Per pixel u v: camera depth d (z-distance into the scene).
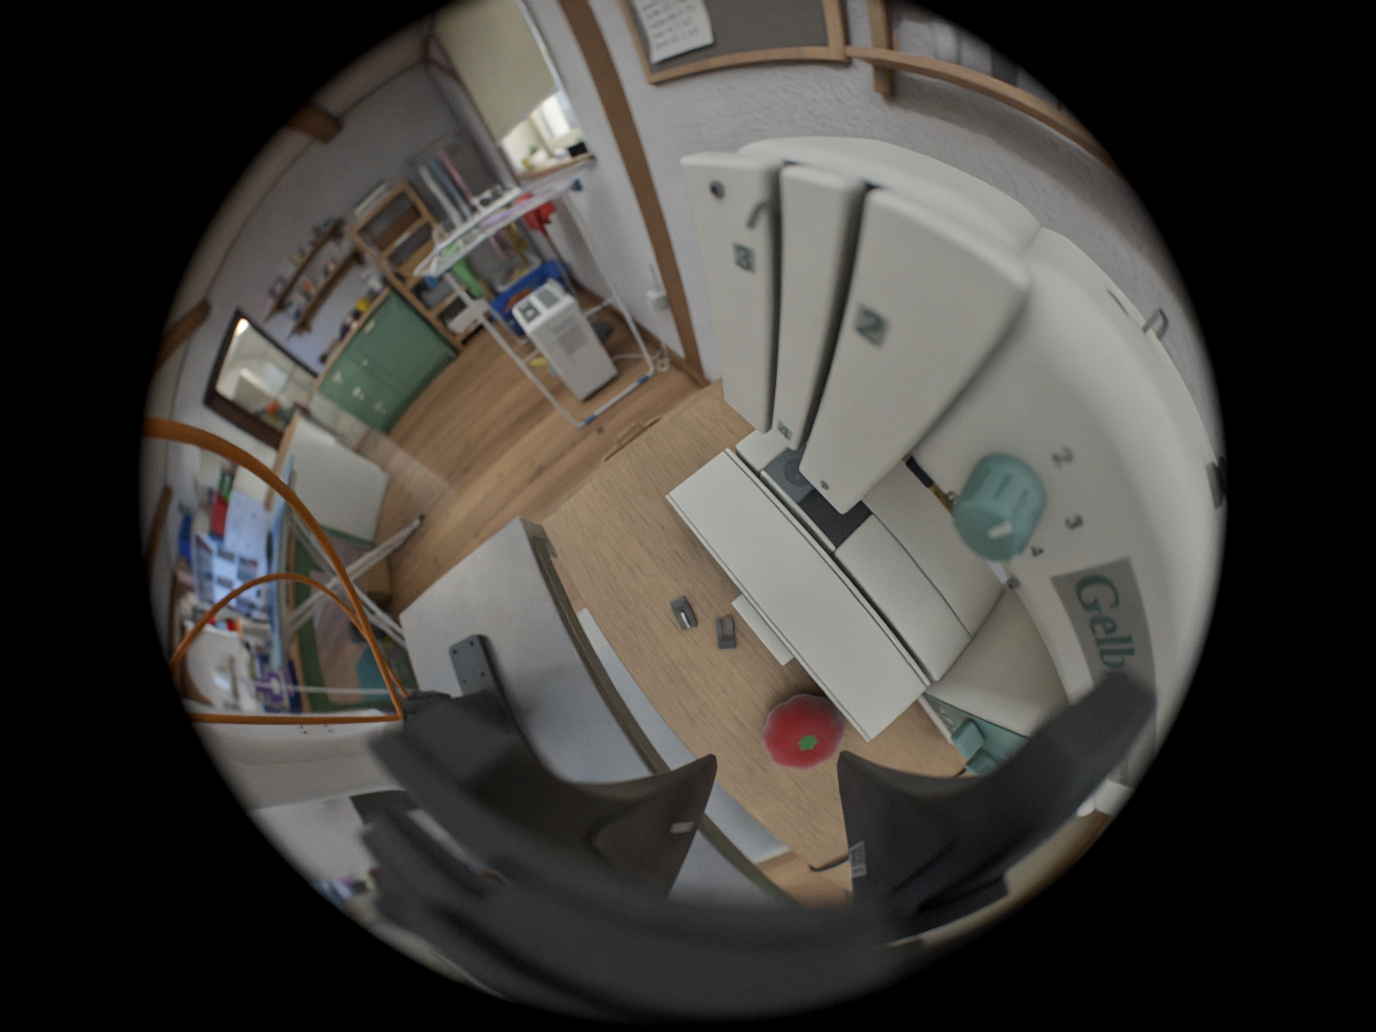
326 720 0.058
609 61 0.161
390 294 1.172
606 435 1.297
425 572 1.277
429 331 1.607
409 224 0.942
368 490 1.468
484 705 0.231
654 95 0.234
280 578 0.078
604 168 0.536
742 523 0.214
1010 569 0.057
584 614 0.828
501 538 0.332
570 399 1.425
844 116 0.133
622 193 0.600
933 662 0.147
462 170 1.016
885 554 0.184
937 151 0.098
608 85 0.232
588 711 0.245
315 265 0.673
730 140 0.272
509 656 0.279
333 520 1.159
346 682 1.152
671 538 0.308
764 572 0.199
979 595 0.153
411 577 1.292
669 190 0.480
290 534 0.673
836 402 0.090
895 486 0.198
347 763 0.056
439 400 1.783
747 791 0.200
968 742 0.088
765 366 0.113
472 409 1.614
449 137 0.700
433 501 1.431
